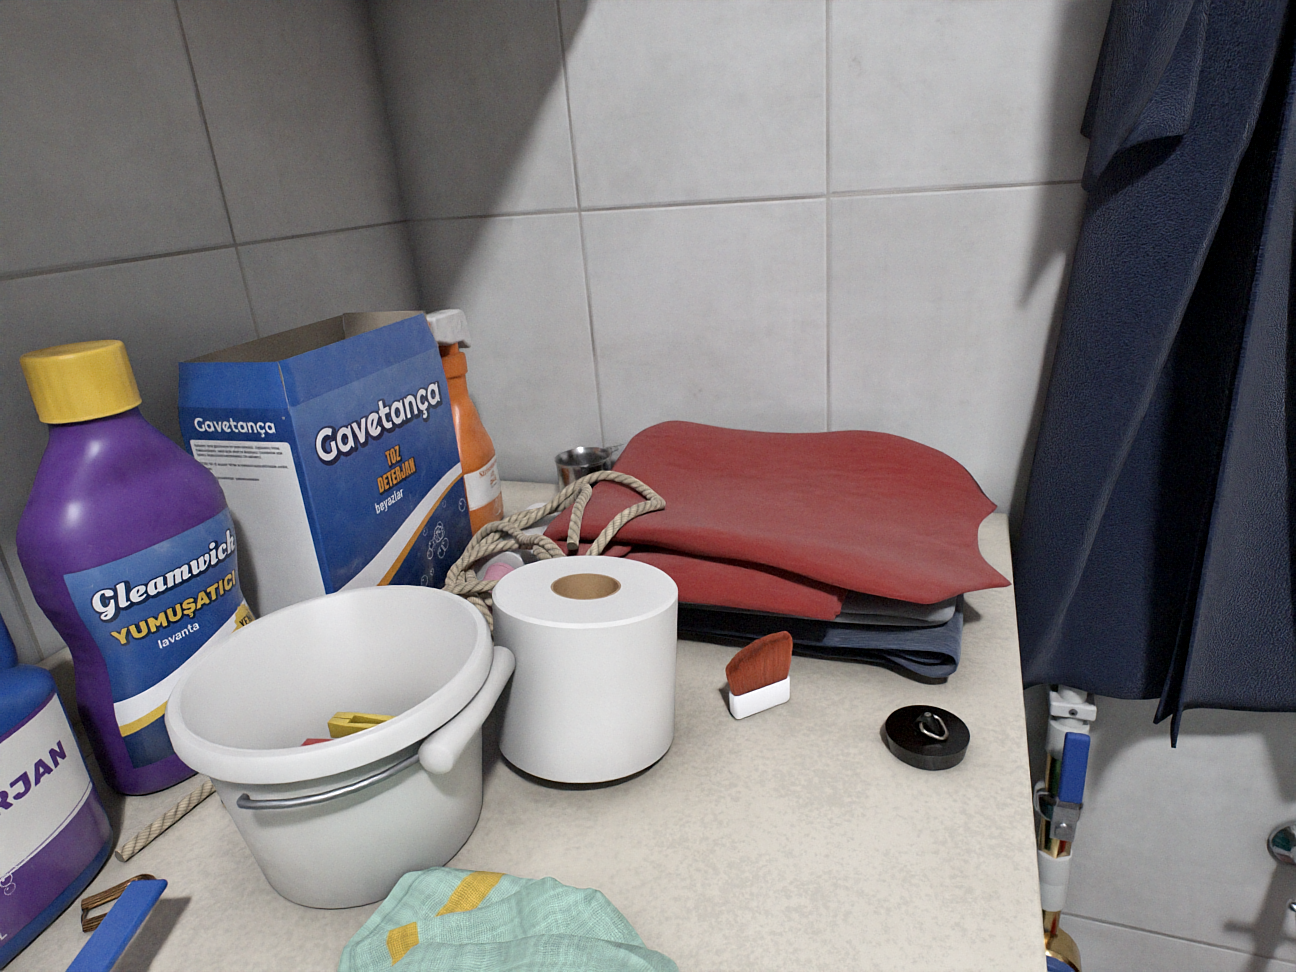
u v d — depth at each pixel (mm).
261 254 725
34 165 546
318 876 398
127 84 602
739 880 410
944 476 705
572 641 441
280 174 740
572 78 792
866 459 724
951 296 747
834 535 615
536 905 382
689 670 583
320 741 462
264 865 409
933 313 757
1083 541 697
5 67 527
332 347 573
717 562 569
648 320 854
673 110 771
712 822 448
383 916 400
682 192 795
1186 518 709
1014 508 795
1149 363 635
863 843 426
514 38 797
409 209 902
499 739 491
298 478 547
